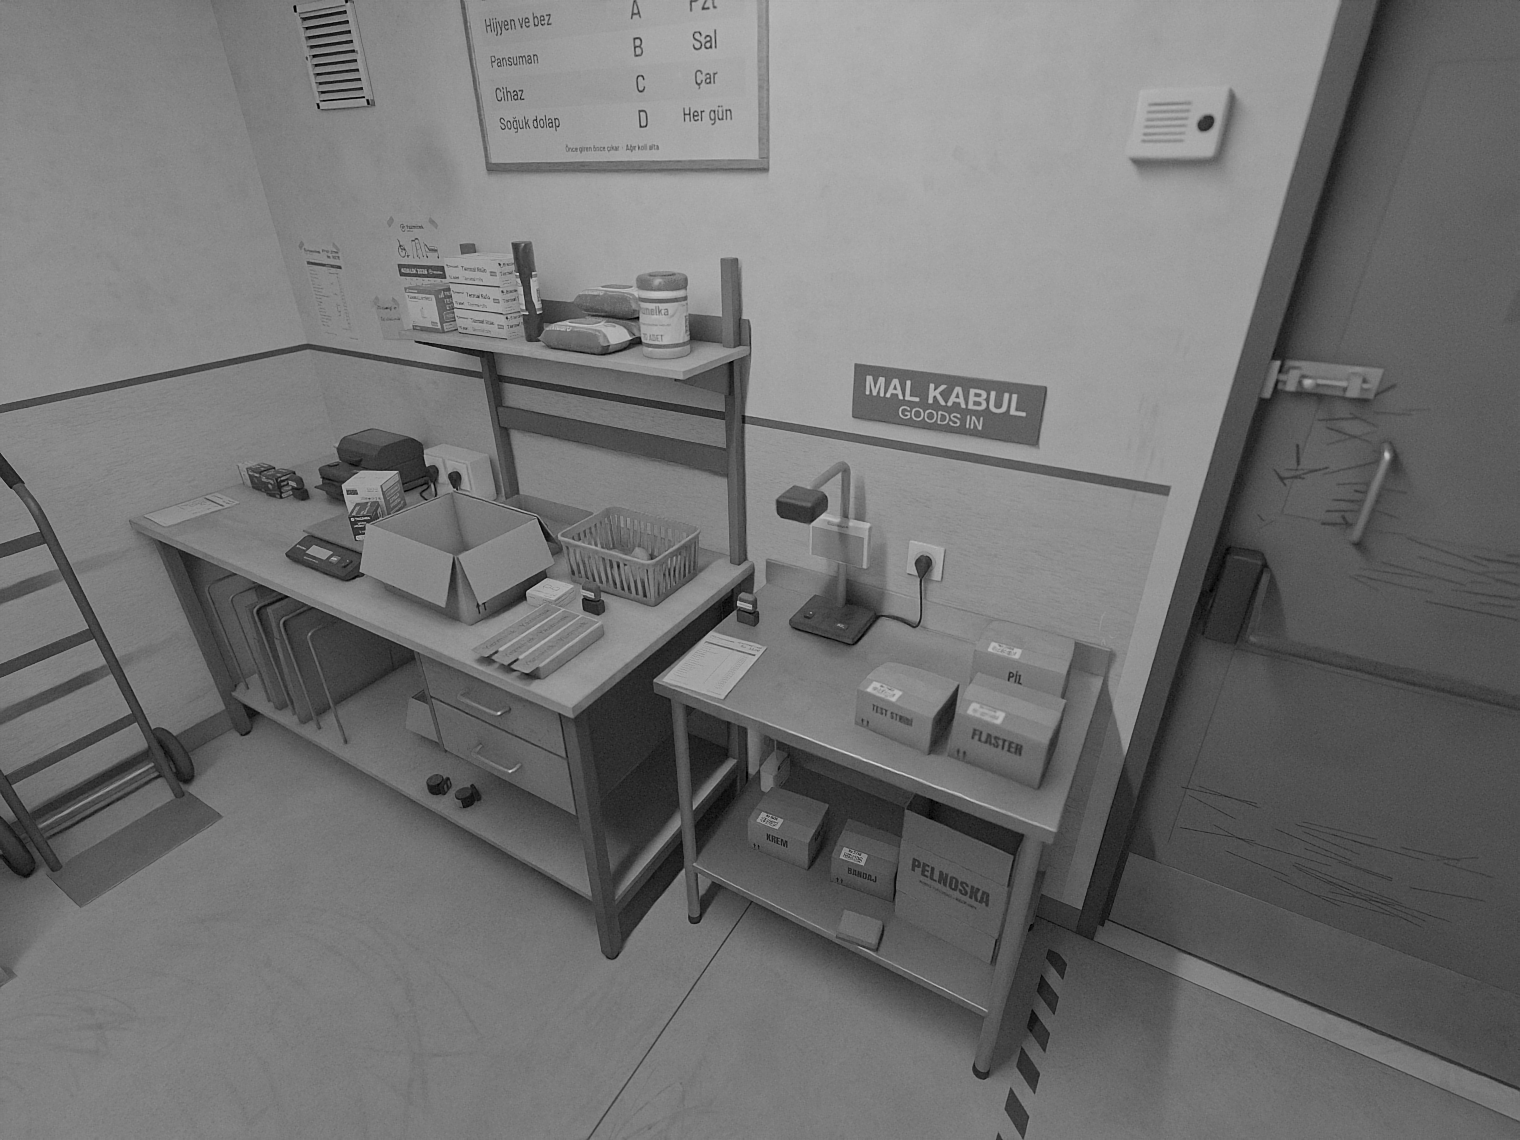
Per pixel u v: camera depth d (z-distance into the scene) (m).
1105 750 1.709
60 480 2.143
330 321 2.523
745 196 1.602
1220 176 1.187
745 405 1.820
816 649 1.726
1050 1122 1.582
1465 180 1.097
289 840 2.270
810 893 1.823
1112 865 1.820
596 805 1.682
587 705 1.518
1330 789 1.555
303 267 2.479
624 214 1.772
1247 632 1.411
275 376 2.579
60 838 2.284
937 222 1.429
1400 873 1.552
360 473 2.140
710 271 1.718
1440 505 1.269
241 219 2.382
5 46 1.853
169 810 2.372
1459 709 1.378
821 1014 1.790
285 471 2.431
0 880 2.150
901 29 1.327
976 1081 1.655
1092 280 1.337
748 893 1.829
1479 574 1.280
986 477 1.587
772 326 1.696
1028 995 1.825
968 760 1.387
